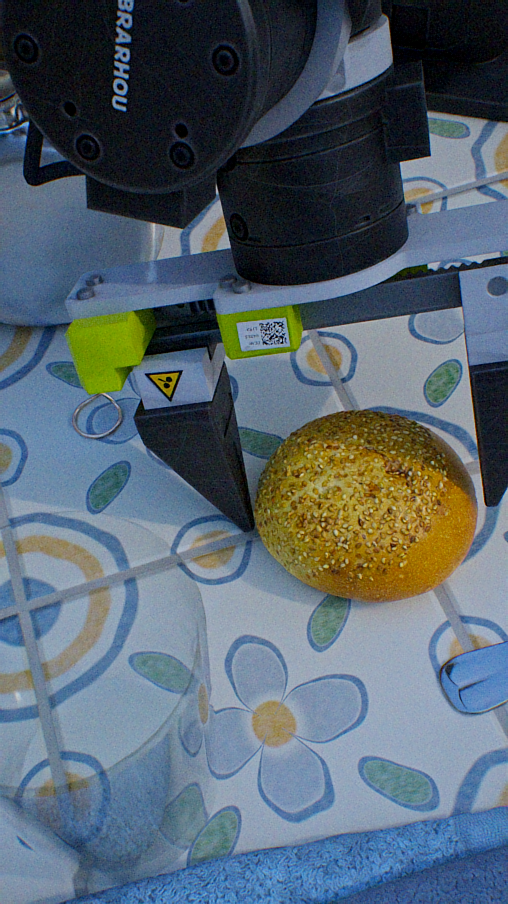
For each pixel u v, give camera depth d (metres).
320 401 0.410
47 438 0.408
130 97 0.220
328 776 0.326
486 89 0.494
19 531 0.385
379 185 0.296
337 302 0.319
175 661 0.351
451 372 0.414
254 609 0.360
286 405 0.410
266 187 0.291
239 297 0.307
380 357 0.420
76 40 0.217
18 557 0.378
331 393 0.412
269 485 0.358
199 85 0.213
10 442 0.408
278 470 0.358
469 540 0.353
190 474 0.353
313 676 0.345
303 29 0.235
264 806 0.323
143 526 0.382
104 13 0.212
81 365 0.333
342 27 0.243
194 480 0.355
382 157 0.295
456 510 0.348
